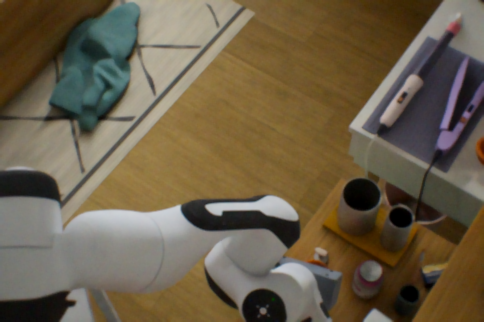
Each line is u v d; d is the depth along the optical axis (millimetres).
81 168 2556
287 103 2685
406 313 1483
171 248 995
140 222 970
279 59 2787
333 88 2716
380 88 1784
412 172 1722
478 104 1733
